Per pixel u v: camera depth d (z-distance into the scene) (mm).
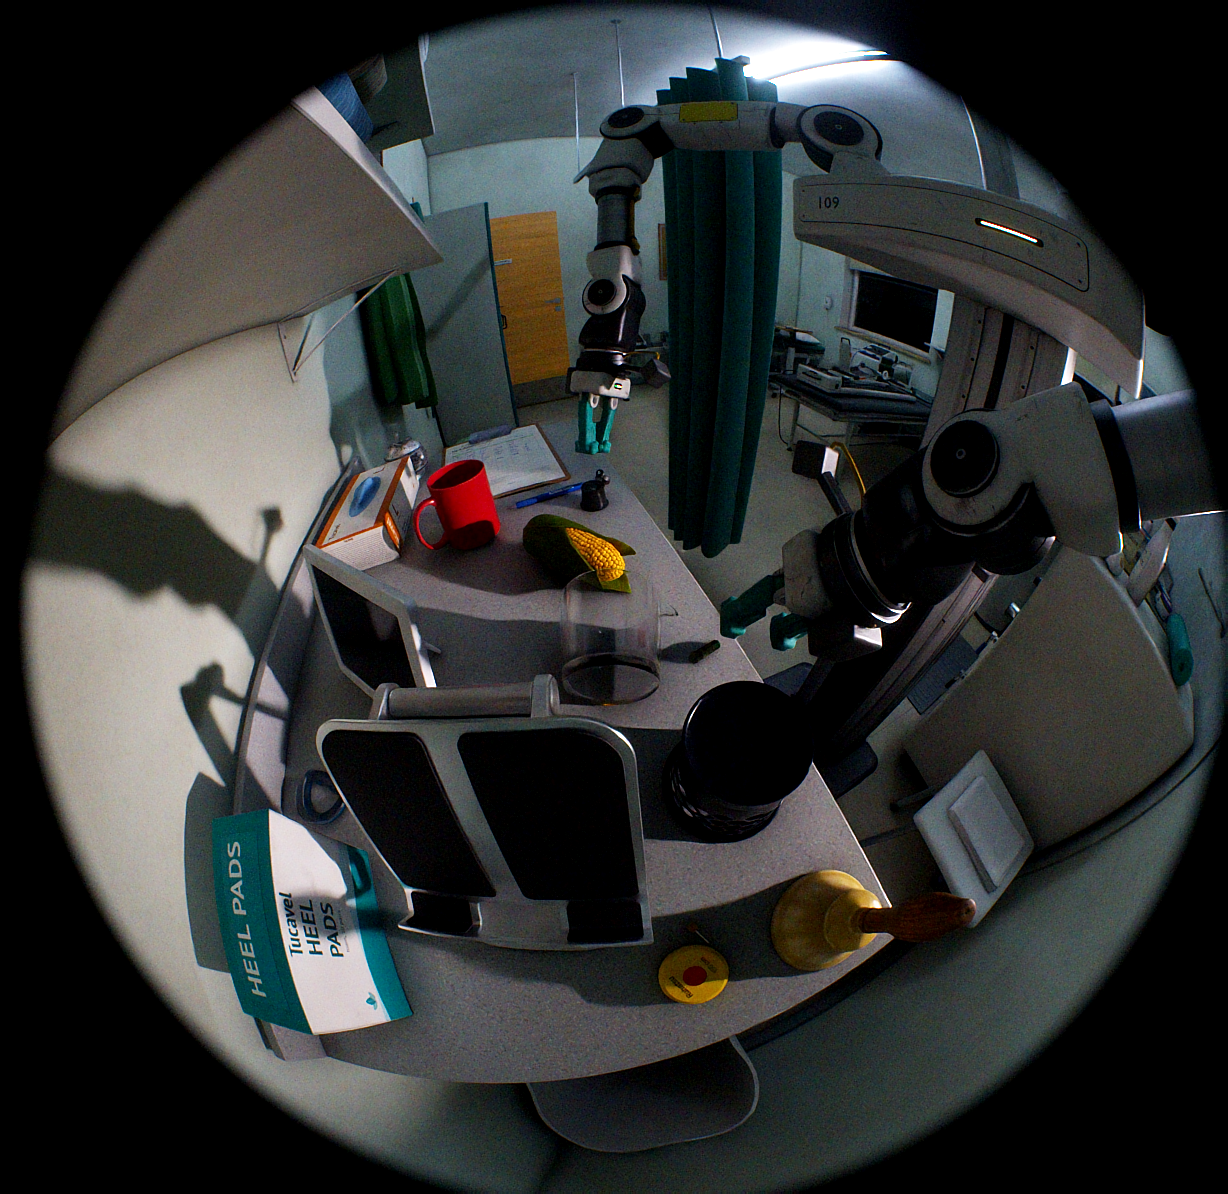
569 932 164
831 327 3332
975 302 227
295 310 315
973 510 106
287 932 95
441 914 167
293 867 136
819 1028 428
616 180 262
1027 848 402
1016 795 550
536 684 158
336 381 591
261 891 103
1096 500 51
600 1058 129
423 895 170
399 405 1113
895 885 774
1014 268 77
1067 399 55
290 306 275
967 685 736
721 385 969
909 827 595
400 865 160
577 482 574
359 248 198
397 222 173
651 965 184
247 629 293
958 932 456
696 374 998
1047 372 185
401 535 511
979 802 512
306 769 274
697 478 1280
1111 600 291
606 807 148
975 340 265
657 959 187
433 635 391
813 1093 188
